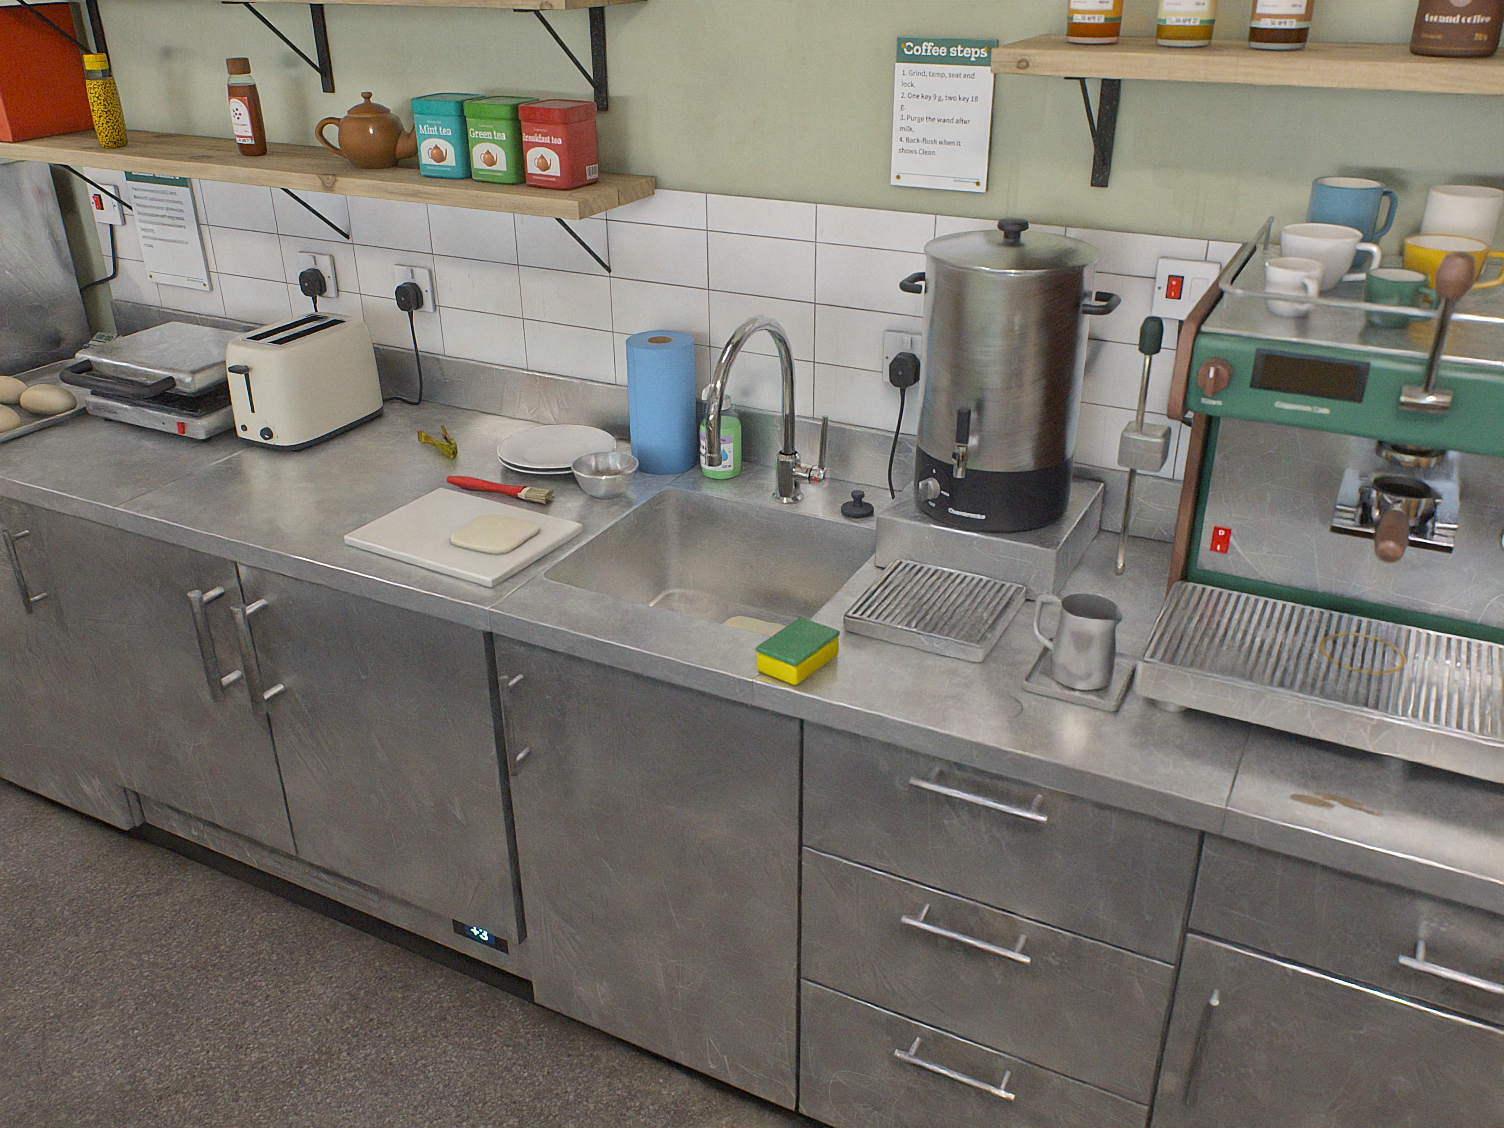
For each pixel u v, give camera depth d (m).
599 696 1.817
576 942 2.071
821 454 2.083
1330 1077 1.504
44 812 2.872
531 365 2.449
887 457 2.156
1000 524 1.817
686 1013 2.013
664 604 2.236
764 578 2.188
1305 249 1.464
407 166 2.273
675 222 2.177
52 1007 2.357
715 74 2.046
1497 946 1.343
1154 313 1.856
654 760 1.817
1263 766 1.468
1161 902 1.516
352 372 2.426
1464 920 1.348
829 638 1.663
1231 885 1.462
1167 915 1.519
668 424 2.207
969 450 1.742
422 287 2.481
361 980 2.409
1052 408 1.753
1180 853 1.476
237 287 2.738
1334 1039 1.481
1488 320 1.254
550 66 2.180
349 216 2.511
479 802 2.025
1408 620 1.614
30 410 2.543
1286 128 1.701
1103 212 1.854
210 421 2.384
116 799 2.583
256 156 2.384
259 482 2.236
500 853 2.053
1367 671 1.487
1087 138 1.823
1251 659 1.514
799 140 2.025
